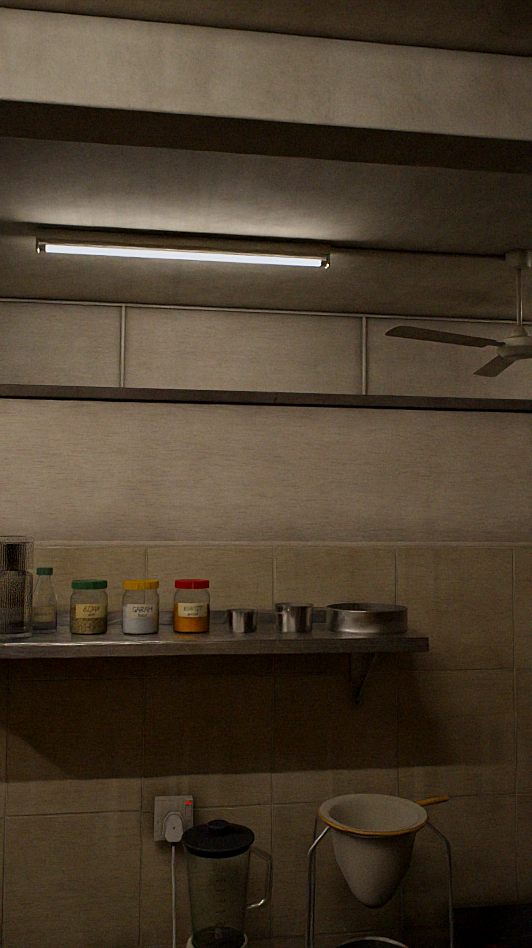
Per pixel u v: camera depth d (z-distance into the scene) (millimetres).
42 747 1843
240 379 4562
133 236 3383
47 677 1853
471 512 2029
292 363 4611
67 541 1883
